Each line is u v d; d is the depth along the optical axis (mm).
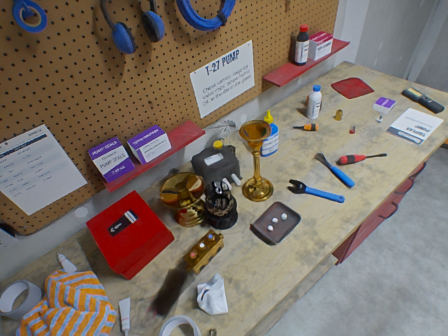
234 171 1030
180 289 845
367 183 1002
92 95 781
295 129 1255
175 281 864
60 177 857
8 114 679
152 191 1132
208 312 778
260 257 875
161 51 838
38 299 882
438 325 1412
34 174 800
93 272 927
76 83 737
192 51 905
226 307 786
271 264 855
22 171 774
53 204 894
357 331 1447
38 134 747
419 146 1080
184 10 757
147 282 876
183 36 856
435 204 1860
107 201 1061
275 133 1088
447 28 2013
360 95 1343
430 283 1546
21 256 954
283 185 1052
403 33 1889
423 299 1499
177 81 933
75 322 786
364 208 936
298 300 1437
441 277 1558
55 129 768
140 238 849
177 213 1002
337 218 926
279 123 1300
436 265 1604
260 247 898
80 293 825
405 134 1126
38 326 799
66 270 936
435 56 2167
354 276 1631
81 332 785
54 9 623
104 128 860
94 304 814
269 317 1389
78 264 956
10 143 716
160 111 956
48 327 794
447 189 1922
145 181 1129
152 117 949
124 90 832
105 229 892
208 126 1184
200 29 822
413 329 1416
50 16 625
